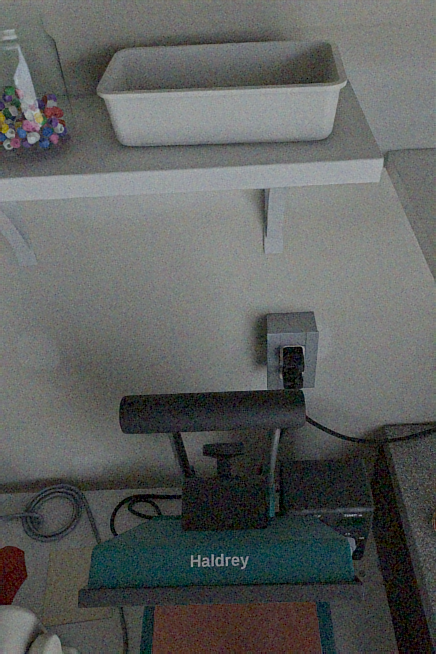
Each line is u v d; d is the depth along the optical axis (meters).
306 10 0.530
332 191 0.659
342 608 0.879
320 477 0.820
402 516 0.872
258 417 0.450
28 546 0.981
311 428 0.975
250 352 0.845
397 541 0.909
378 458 1.013
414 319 0.800
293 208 0.675
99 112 0.543
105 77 0.470
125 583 0.466
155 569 0.472
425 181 0.571
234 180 0.460
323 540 0.481
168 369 0.870
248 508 0.592
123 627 0.871
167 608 0.802
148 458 1.036
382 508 1.001
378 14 0.532
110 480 1.087
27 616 0.636
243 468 1.060
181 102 0.450
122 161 0.468
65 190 0.466
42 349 0.838
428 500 0.861
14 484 1.094
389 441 0.913
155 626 0.786
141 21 0.535
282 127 0.462
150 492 1.043
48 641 0.623
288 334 0.758
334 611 0.877
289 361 0.758
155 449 1.017
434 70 0.567
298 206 0.673
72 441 0.999
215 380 0.888
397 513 0.901
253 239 0.705
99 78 0.571
